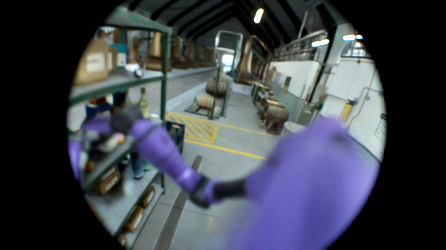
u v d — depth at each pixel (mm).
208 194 547
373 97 1230
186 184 585
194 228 1348
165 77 1074
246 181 434
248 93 9040
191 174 606
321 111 2167
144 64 9293
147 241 1117
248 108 5820
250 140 3327
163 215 1394
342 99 1659
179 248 1141
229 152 2711
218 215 1538
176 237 1226
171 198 1604
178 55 13649
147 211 1280
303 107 3607
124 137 890
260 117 4897
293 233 61
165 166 539
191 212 1503
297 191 88
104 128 508
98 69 554
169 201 1562
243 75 12616
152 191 1407
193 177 609
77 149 397
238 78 11780
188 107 4365
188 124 3421
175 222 1359
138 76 746
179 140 1964
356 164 133
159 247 1101
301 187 92
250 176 436
